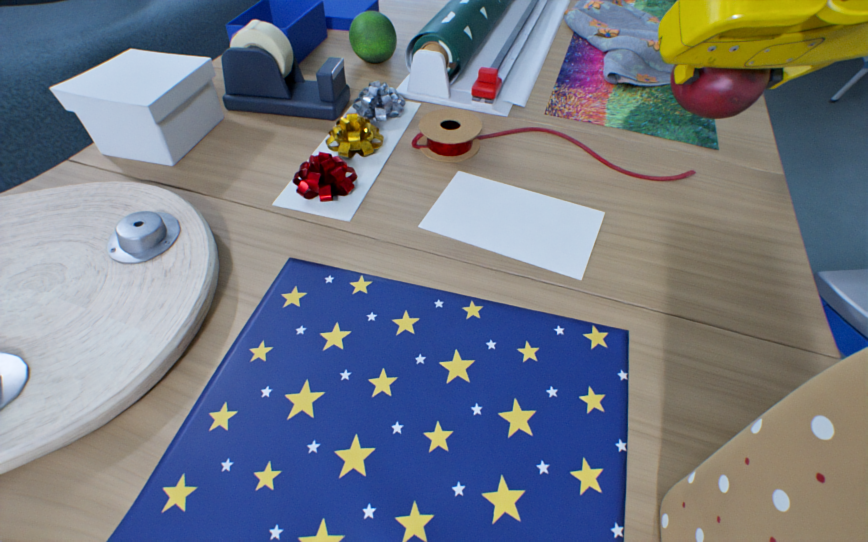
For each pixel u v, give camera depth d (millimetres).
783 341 369
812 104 2114
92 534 277
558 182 505
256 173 513
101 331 345
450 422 325
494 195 488
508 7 841
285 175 511
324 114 576
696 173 519
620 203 482
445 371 352
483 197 486
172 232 413
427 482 299
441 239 446
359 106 607
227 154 538
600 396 339
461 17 627
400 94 622
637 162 530
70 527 280
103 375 320
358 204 478
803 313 388
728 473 214
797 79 2278
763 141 566
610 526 280
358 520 283
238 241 443
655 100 627
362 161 527
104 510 285
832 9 341
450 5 655
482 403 335
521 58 697
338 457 309
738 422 324
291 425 324
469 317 385
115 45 639
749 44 370
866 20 346
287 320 382
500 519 284
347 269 420
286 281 410
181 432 318
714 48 371
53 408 304
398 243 443
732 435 318
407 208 476
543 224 459
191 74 511
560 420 327
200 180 506
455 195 488
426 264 425
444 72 587
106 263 391
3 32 592
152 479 296
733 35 362
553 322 382
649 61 685
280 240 444
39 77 570
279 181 504
